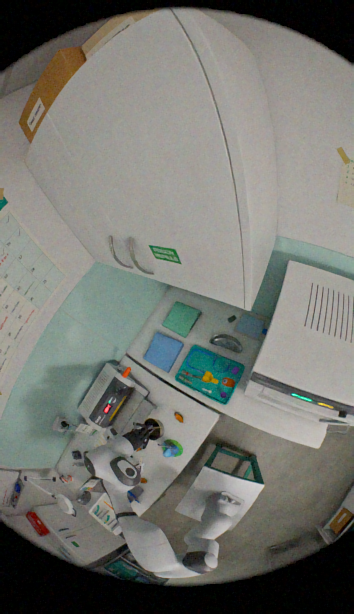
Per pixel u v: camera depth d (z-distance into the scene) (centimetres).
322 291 44.3
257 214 26.3
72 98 12.9
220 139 15.1
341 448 78.1
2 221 38.3
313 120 18.9
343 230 37.1
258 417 71.8
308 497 58.6
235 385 83.8
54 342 71.4
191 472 117.3
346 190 27.7
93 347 93.4
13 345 52.8
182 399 89.4
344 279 43.2
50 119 17.6
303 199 39.3
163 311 128.0
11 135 23.7
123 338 112.8
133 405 89.5
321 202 36.1
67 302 73.8
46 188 44.6
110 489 30.1
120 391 87.8
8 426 45.7
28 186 41.9
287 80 12.9
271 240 46.0
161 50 5.4
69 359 80.6
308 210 41.0
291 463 93.7
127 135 19.1
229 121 12.6
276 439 115.1
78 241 70.6
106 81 10.2
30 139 27.1
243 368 87.7
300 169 32.7
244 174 17.7
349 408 24.5
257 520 60.5
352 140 15.9
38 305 61.6
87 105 14.5
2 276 44.5
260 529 49.9
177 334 114.3
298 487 72.5
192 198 25.3
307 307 43.7
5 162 28.6
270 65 10.9
